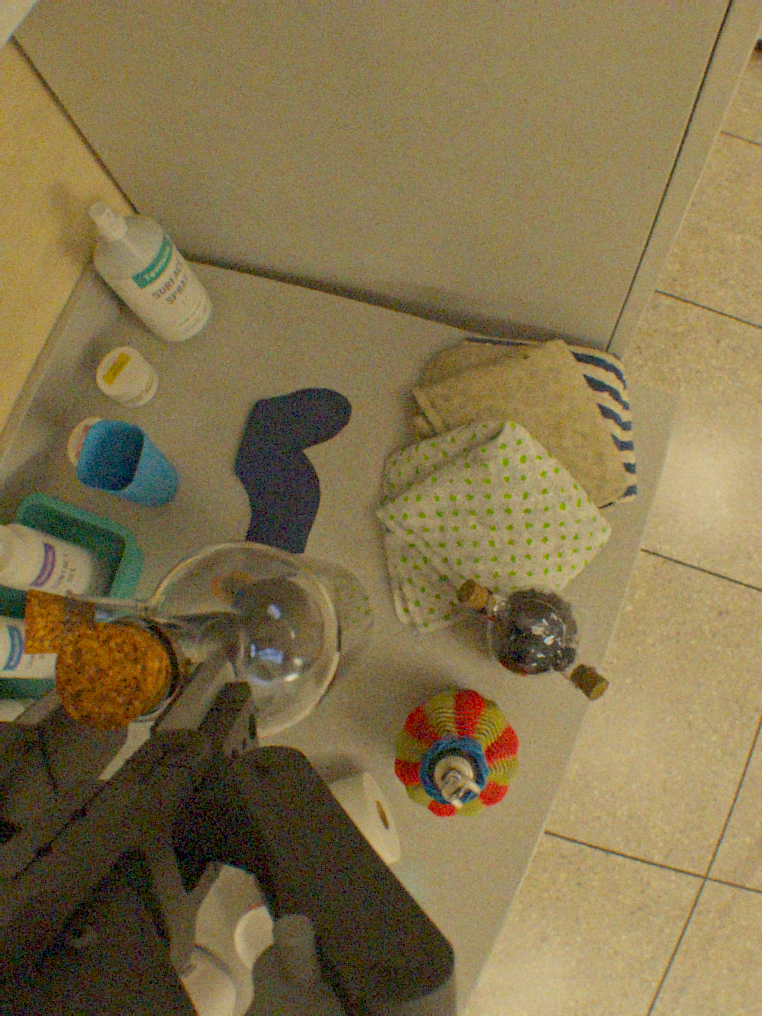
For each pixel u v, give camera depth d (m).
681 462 1.511
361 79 0.399
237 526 0.643
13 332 0.594
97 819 0.079
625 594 0.588
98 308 0.682
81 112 0.519
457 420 0.587
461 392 0.583
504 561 0.559
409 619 0.599
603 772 1.366
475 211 0.502
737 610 1.414
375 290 0.690
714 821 1.306
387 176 0.496
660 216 0.427
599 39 0.305
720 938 1.234
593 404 0.573
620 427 0.591
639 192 0.410
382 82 0.396
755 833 1.285
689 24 0.274
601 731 1.388
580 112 0.363
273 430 0.651
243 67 0.417
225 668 0.149
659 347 1.585
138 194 0.644
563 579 0.572
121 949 0.062
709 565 1.446
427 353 0.665
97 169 0.617
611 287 0.530
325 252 0.647
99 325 0.694
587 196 0.436
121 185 0.634
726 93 0.305
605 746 1.379
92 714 0.125
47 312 0.631
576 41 0.312
